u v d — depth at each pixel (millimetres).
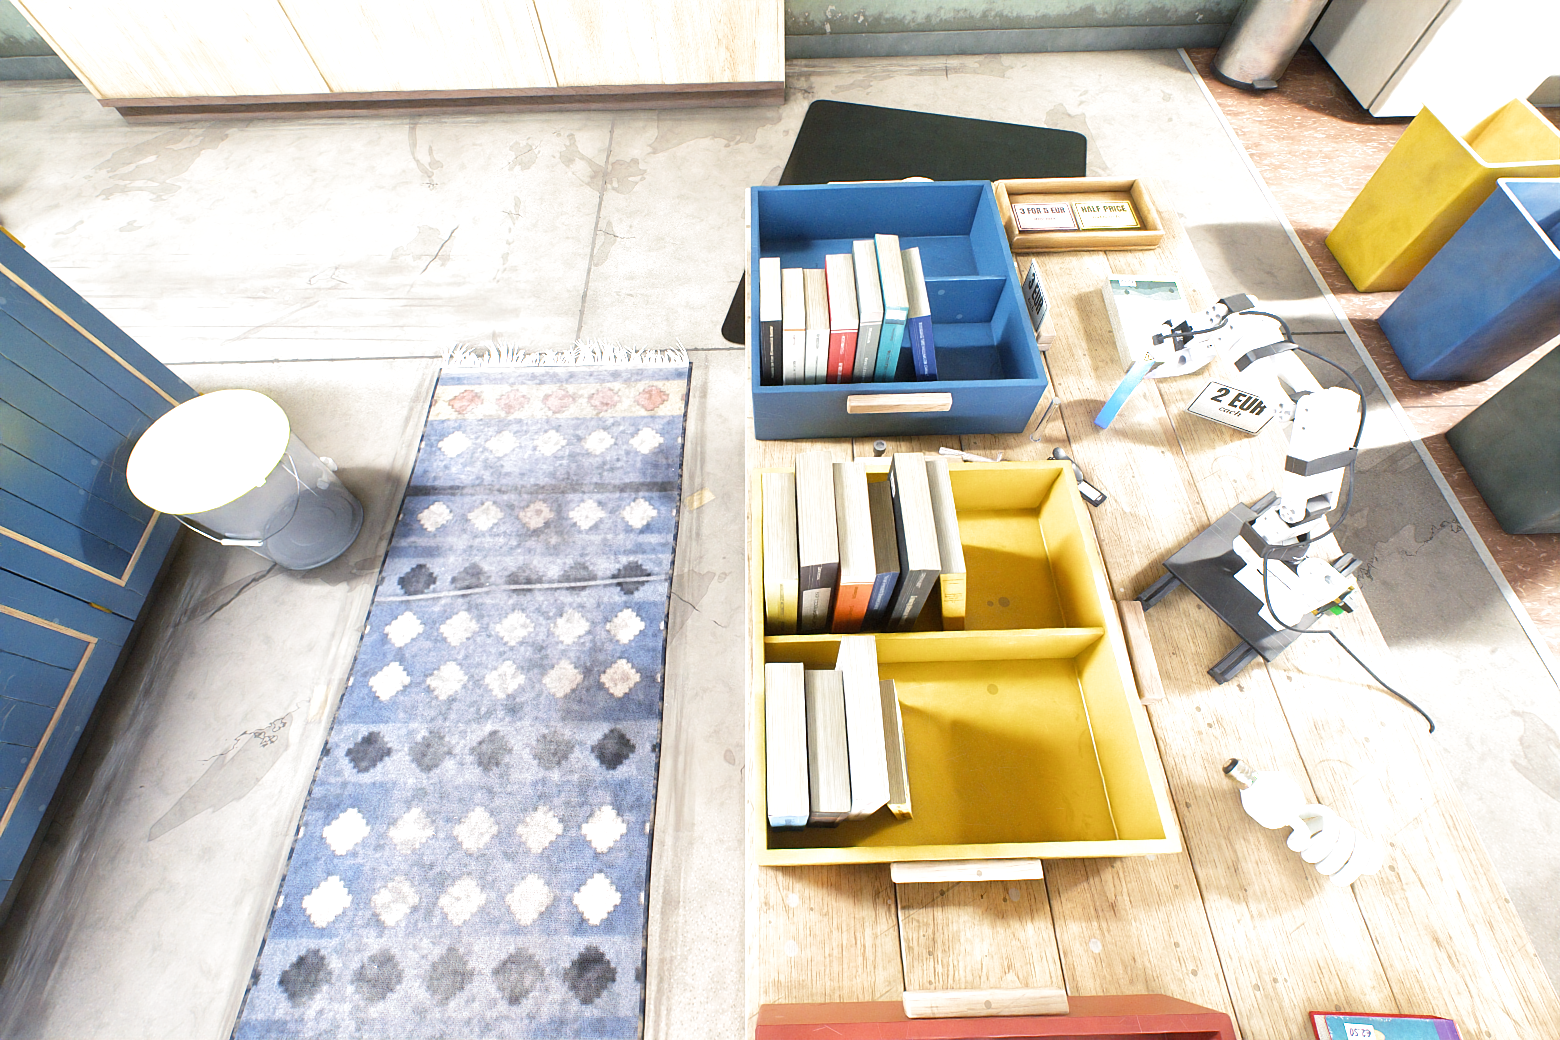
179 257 2324
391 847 1403
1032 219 1190
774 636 729
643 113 2713
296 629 1647
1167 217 1210
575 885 1364
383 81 2583
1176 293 1076
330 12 2376
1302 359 2028
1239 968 659
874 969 663
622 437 1915
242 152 2620
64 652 1411
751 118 2686
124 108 2677
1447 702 1523
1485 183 1800
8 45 2790
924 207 1126
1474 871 697
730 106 2726
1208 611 841
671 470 1858
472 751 1496
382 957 1308
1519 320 1748
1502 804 1418
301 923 1338
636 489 1829
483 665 1593
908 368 1030
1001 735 761
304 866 1388
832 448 971
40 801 1353
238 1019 1262
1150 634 827
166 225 2409
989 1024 552
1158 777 644
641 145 2607
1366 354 2032
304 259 2310
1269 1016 640
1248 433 974
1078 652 785
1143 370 874
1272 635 798
